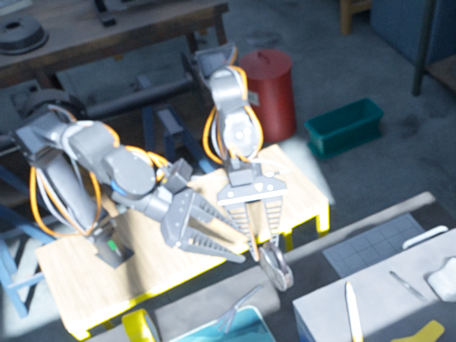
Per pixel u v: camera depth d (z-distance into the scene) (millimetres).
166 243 733
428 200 1306
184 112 2721
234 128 715
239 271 2332
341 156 2772
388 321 742
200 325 1108
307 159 2767
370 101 2785
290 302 1135
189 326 1107
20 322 2208
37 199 2118
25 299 2279
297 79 3215
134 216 1292
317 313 754
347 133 2711
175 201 753
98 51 1974
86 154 663
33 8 2071
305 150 2812
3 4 2039
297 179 1351
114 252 1167
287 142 2857
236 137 721
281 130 2798
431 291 770
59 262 1211
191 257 1206
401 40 3204
